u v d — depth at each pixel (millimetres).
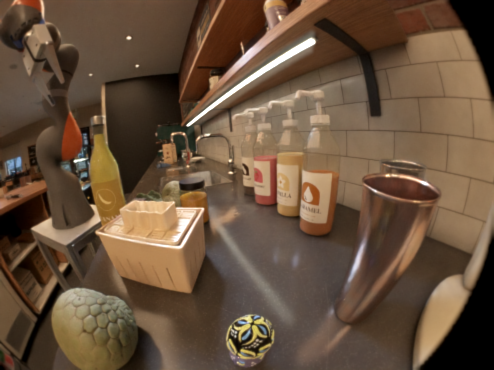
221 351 104
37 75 197
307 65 378
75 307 74
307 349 80
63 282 486
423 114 125
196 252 240
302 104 503
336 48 248
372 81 232
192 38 1924
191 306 176
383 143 248
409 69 125
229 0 394
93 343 55
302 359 70
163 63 3149
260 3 401
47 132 441
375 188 122
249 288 201
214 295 196
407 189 89
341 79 326
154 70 3422
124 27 1610
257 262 258
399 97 177
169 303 181
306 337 97
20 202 627
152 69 3342
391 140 224
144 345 105
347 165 369
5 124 2490
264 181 480
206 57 884
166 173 1225
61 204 481
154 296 192
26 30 110
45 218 953
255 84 593
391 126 218
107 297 126
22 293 336
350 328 80
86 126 4734
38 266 678
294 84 514
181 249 178
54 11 668
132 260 205
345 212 349
